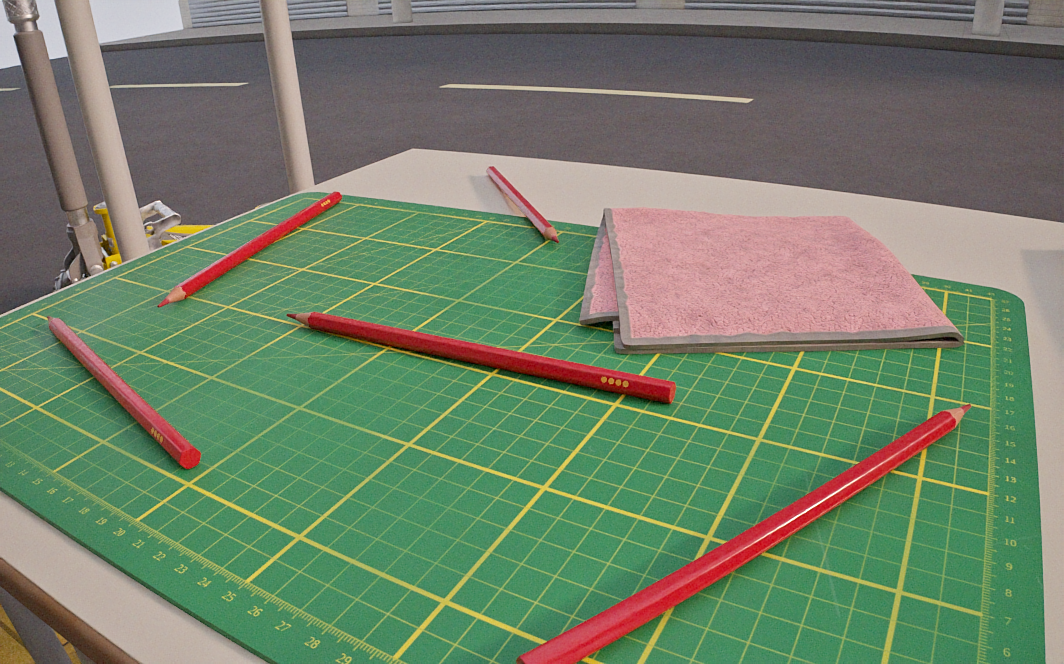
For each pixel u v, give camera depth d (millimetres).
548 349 295
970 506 199
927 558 183
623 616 165
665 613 174
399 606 179
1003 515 194
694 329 290
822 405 250
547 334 306
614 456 231
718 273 332
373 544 200
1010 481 207
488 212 454
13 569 196
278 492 221
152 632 175
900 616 167
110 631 175
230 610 179
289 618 176
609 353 290
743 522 201
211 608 179
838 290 310
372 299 346
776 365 275
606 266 350
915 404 247
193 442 246
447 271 372
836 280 320
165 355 305
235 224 463
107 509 215
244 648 171
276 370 289
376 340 303
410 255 395
